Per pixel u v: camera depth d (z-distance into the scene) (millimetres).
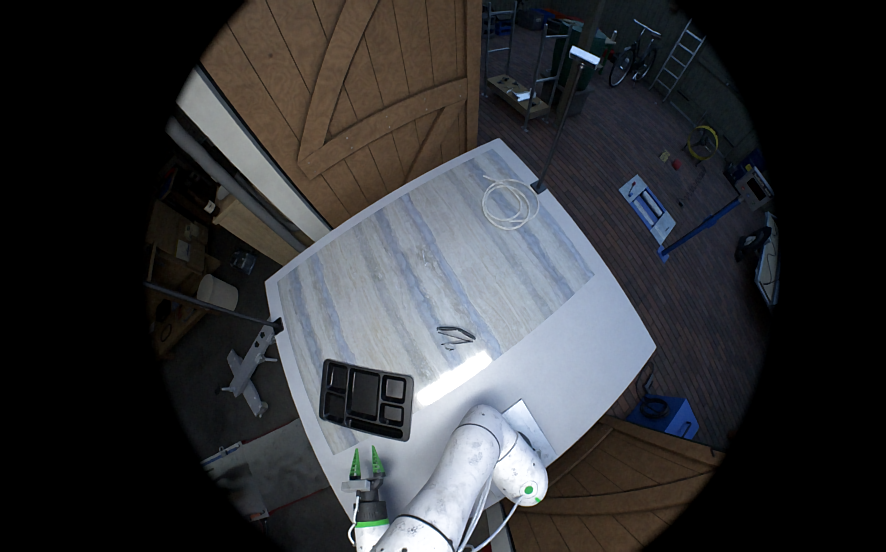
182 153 1895
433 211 978
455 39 661
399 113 794
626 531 425
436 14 547
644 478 581
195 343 1407
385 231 950
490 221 946
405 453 643
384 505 440
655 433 737
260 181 627
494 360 760
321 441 641
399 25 524
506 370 747
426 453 644
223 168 627
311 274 886
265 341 1279
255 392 1192
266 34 323
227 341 1442
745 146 1848
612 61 3163
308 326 804
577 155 2090
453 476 300
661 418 931
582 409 678
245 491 854
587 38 1279
